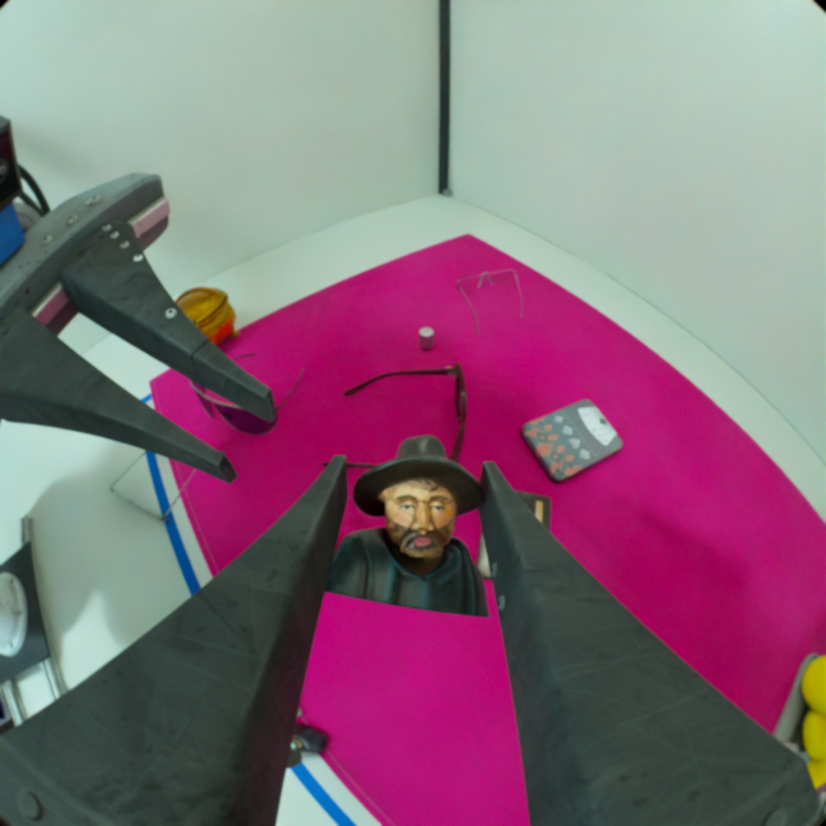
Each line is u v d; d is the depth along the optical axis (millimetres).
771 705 200
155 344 106
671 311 597
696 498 387
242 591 56
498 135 683
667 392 492
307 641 64
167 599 332
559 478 400
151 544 370
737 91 244
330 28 452
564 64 447
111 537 370
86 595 318
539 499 397
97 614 307
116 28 219
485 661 303
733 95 255
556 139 583
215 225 643
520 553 71
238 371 103
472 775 232
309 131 617
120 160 420
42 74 183
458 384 472
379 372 521
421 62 609
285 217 733
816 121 158
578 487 409
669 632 295
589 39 370
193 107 440
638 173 495
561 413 451
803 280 330
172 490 415
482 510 107
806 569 295
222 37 361
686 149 390
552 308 606
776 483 384
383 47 540
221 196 608
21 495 393
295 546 70
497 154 722
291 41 439
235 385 104
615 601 56
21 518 349
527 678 52
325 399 495
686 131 368
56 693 214
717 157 353
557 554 70
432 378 512
